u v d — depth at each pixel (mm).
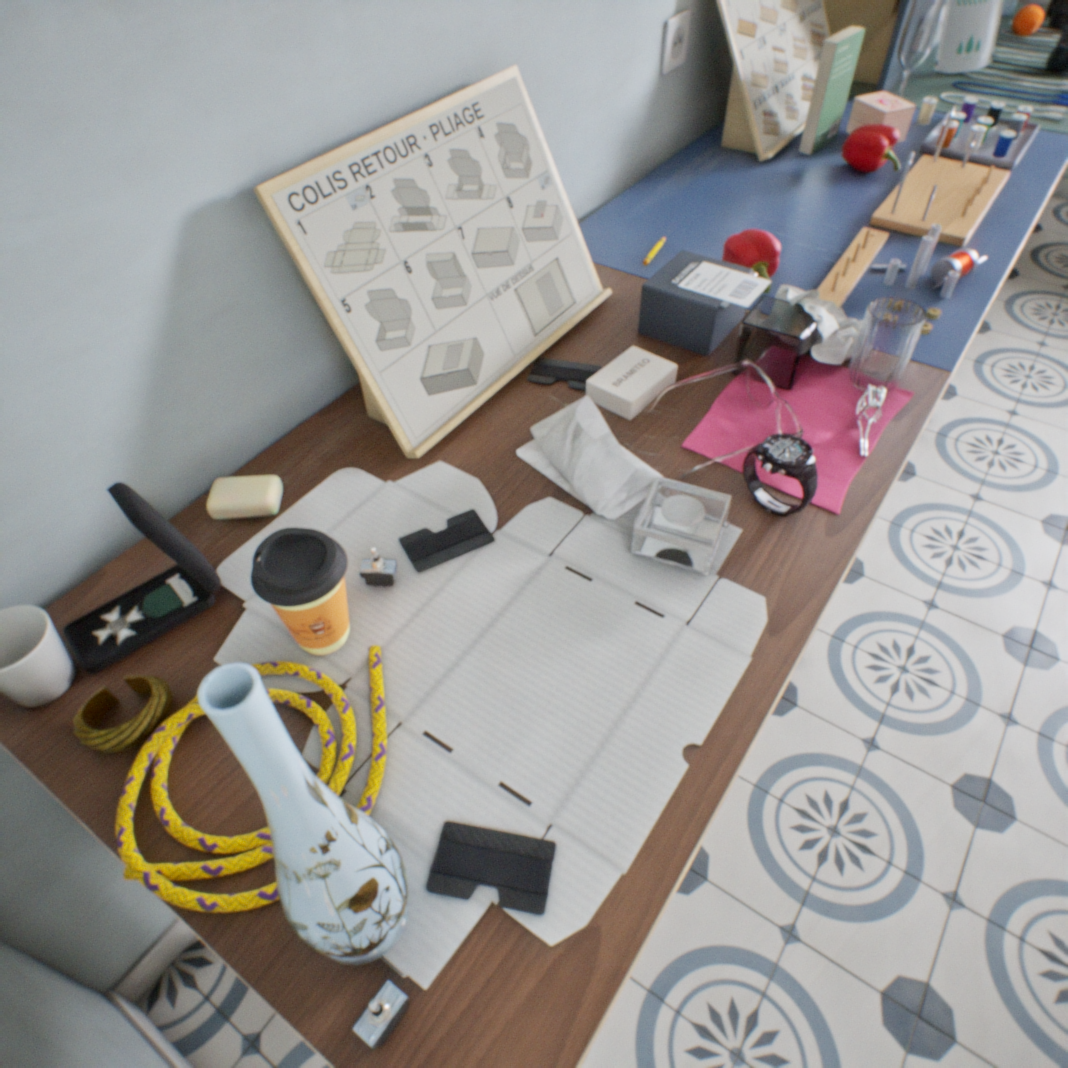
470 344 947
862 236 1219
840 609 1665
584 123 1231
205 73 694
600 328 1075
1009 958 1195
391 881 483
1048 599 1668
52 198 632
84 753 648
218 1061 1130
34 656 637
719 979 1186
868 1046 1121
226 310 817
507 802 606
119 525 817
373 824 479
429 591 755
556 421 870
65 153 626
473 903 555
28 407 686
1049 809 1353
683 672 683
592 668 689
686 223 1289
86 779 632
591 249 1235
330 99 815
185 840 585
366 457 900
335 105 824
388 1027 486
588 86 1198
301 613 638
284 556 645
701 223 1287
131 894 1088
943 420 2093
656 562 772
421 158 882
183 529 827
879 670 1557
